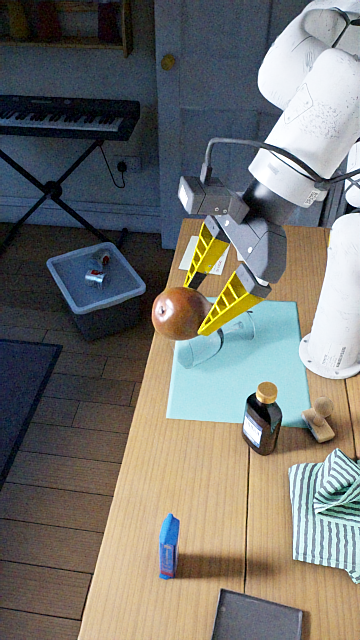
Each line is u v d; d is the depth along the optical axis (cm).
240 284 53.9
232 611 64.3
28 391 205.6
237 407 88.9
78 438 189.3
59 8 221.3
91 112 231.1
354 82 42.7
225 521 73.5
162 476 79.0
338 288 82.3
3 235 293.9
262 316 106.8
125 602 65.5
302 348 98.2
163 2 199.1
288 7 193.9
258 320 105.9
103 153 263.0
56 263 237.9
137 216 288.6
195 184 48.6
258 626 63.0
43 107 233.2
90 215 292.7
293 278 116.6
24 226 301.1
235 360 97.3
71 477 177.2
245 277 50.8
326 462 78.3
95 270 220.7
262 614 64.1
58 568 154.4
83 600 147.5
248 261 50.4
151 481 78.3
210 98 221.1
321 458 81.2
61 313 242.3
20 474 178.2
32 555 157.2
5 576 152.6
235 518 73.8
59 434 190.7
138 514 74.3
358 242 75.8
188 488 77.4
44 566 154.9
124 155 266.1
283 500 75.9
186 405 89.3
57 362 218.4
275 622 63.4
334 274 81.4
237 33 203.1
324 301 86.9
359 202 80.2
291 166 47.8
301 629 62.3
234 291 52.3
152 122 251.7
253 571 68.3
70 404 201.3
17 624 142.9
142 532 72.3
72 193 286.6
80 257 241.6
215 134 233.0
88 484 175.2
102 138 223.7
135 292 217.9
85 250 242.1
